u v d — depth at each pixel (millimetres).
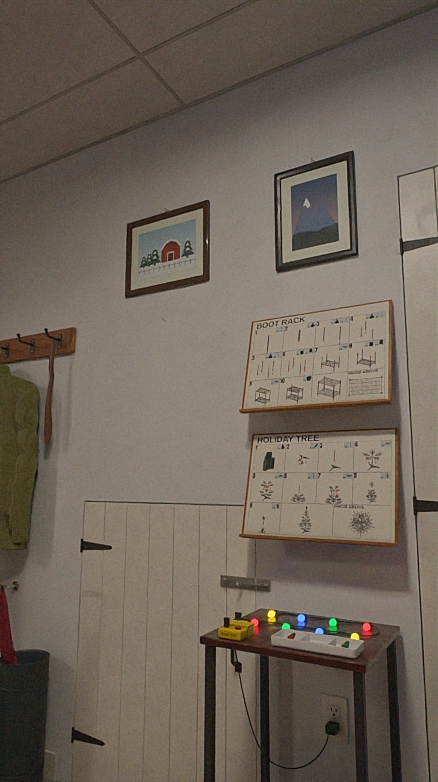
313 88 1724
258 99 1826
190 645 1655
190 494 1732
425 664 1325
